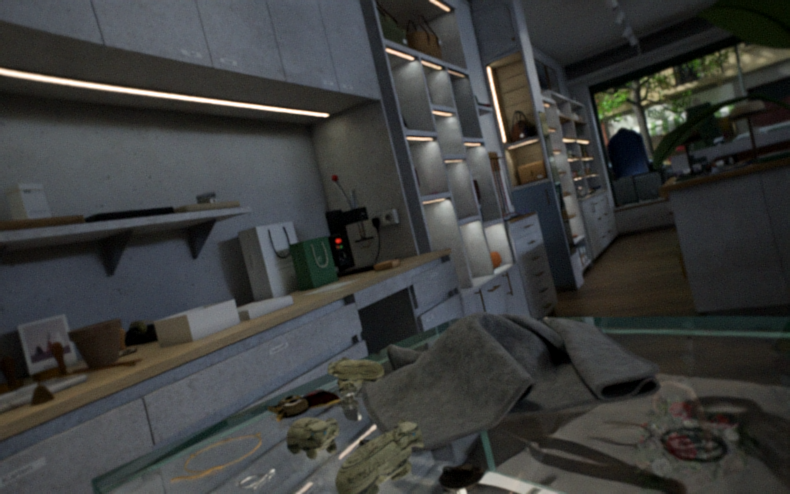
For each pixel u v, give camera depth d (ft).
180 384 4.081
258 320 5.086
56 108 5.959
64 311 5.603
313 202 9.431
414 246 9.048
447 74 12.400
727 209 11.515
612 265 22.214
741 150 19.799
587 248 23.087
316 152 9.730
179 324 4.770
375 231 9.373
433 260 8.508
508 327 1.272
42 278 5.495
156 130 6.959
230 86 6.771
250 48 6.416
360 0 9.952
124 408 3.697
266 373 4.825
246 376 4.626
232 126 8.115
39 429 3.418
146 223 5.687
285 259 7.603
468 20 18.952
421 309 7.854
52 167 5.790
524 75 19.821
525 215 15.325
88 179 6.080
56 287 5.584
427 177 11.445
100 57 5.184
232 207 6.818
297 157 9.295
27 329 5.041
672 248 22.886
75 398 3.455
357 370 1.610
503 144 19.421
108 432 3.584
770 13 6.189
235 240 7.715
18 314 5.272
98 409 3.712
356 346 6.049
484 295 11.523
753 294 11.531
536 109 18.708
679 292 15.163
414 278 7.525
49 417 3.324
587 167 30.175
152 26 5.275
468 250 12.741
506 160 19.409
